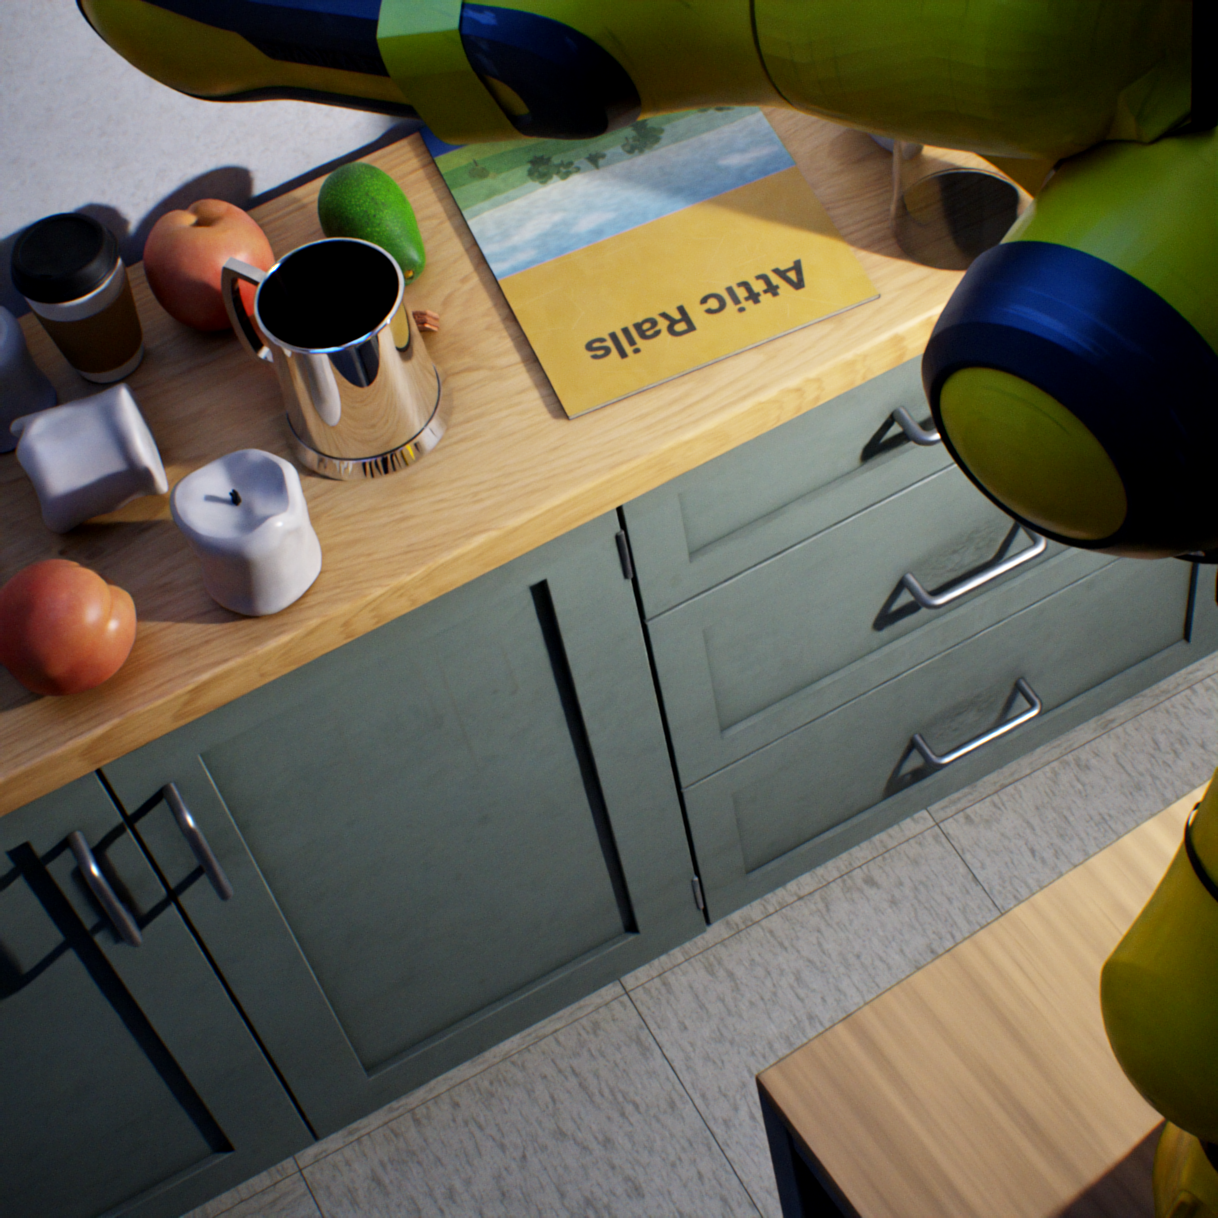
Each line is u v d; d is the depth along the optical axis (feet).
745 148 5.274
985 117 2.435
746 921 6.990
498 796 5.664
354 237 5.093
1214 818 3.050
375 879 5.667
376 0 2.768
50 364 5.188
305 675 4.941
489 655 5.241
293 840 5.389
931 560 5.840
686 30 2.607
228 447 5.002
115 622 4.576
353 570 4.790
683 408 4.915
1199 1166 3.881
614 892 6.260
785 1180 4.683
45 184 5.125
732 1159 6.601
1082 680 6.674
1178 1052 3.052
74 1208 6.096
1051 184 2.508
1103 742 7.172
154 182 5.261
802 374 4.927
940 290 5.004
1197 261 2.362
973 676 6.358
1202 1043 3.030
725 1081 6.728
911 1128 4.291
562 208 5.241
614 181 5.266
